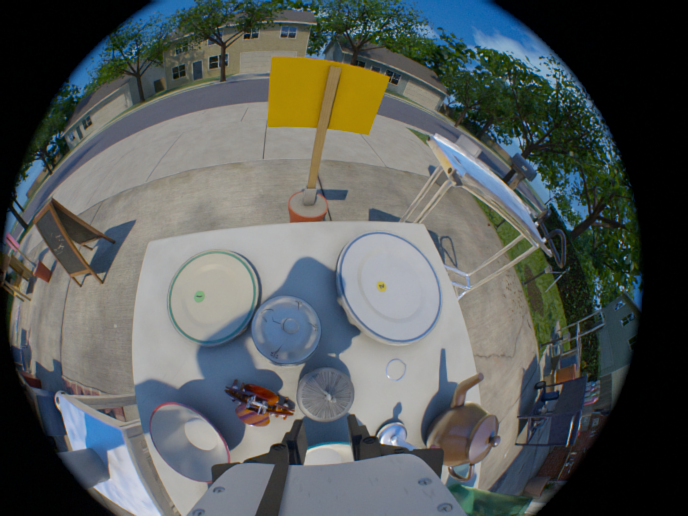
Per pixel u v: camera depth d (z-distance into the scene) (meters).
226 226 1.219
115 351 0.639
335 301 0.329
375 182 1.776
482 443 0.124
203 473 0.117
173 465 0.102
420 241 0.441
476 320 1.248
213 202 1.301
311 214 0.967
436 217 1.738
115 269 0.869
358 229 0.415
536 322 1.458
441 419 0.213
